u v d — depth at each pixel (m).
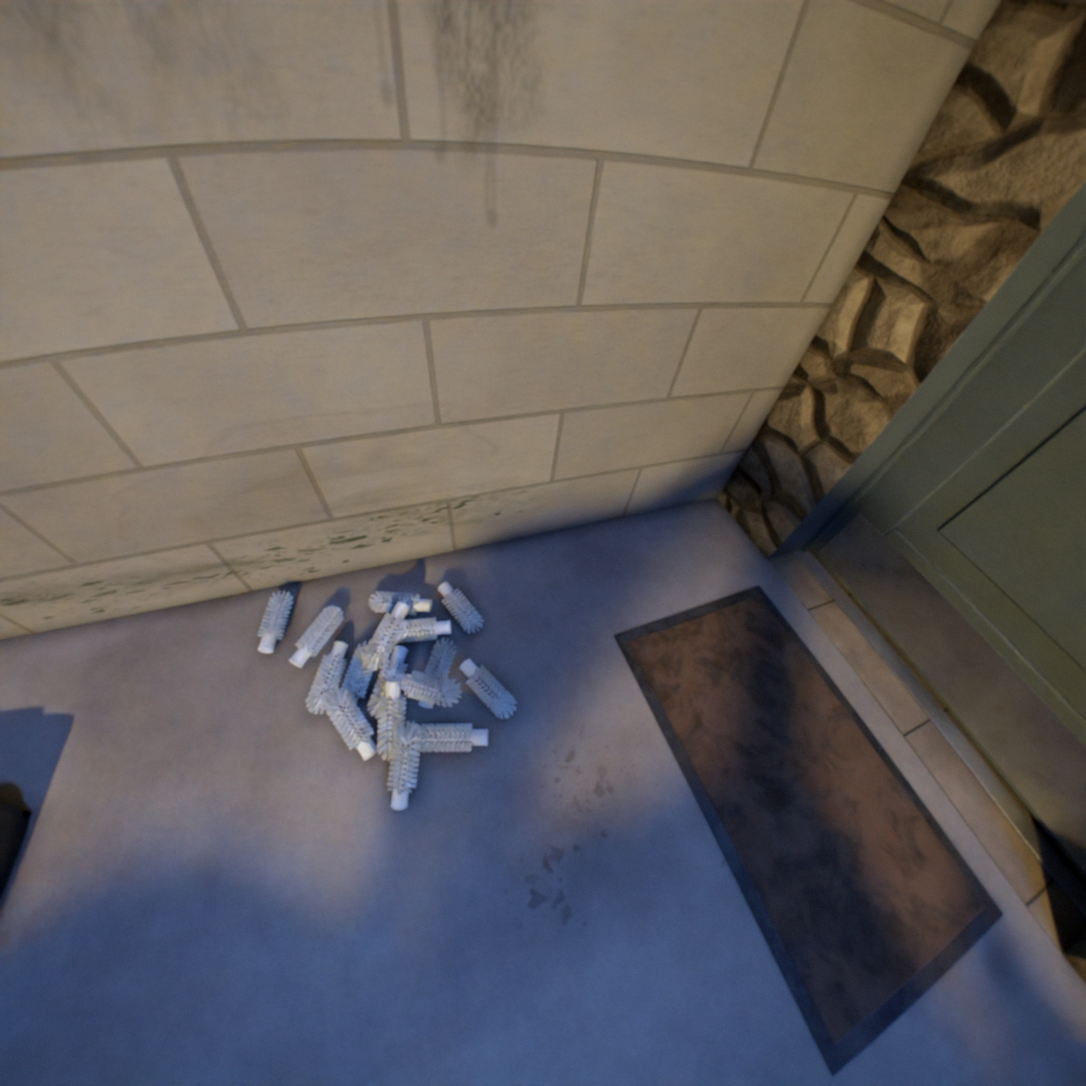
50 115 0.304
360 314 0.535
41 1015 0.434
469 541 1.007
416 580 0.957
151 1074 0.414
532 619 0.910
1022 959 0.530
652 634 0.899
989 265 0.520
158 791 0.627
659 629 0.911
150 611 0.845
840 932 0.558
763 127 0.492
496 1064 0.455
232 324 0.492
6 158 0.312
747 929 0.565
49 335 0.427
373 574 0.959
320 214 0.437
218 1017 0.457
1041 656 0.643
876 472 0.862
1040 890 0.590
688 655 0.870
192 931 0.514
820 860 0.625
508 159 0.451
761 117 0.482
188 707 0.724
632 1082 0.448
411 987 0.502
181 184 0.375
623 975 0.525
